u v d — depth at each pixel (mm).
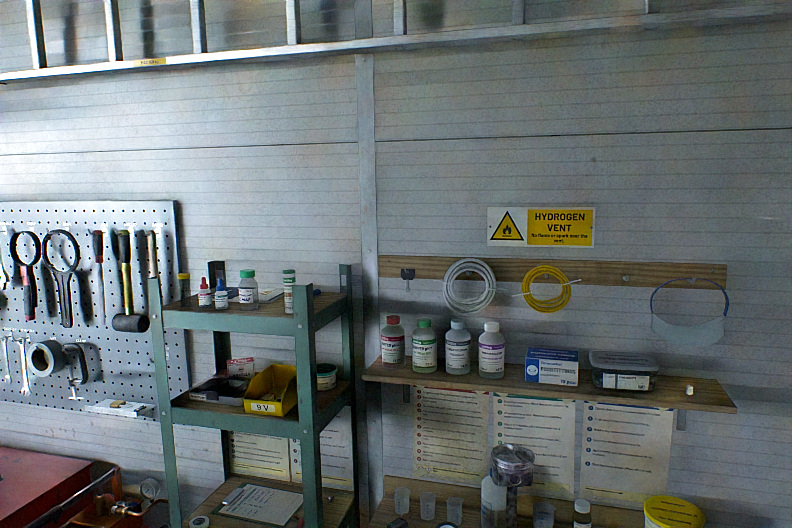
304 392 1304
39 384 1914
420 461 1569
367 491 1638
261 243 1598
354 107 1453
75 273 1786
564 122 1315
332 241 1535
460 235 1431
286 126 1516
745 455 1325
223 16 1514
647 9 1159
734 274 1267
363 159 1467
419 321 1382
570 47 1284
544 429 1452
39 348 1811
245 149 1562
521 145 1351
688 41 1215
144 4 1576
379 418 1582
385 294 1517
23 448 2019
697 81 1223
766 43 1175
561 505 1464
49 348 1802
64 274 1741
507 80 1335
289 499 1620
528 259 1378
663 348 1337
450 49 1360
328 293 1538
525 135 1345
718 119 1224
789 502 1315
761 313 1265
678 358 1332
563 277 1328
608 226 1326
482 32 1241
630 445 1396
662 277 1297
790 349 1260
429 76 1386
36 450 2002
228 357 1693
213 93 1561
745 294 1267
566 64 1293
